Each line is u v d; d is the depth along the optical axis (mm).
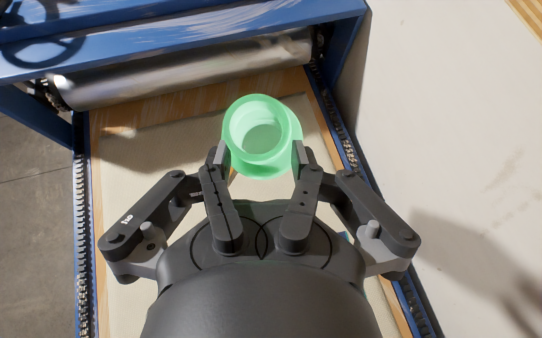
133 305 467
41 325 1184
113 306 466
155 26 419
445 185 386
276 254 97
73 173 558
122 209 527
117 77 523
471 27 290
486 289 361
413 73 393
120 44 404
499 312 349
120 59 404
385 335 456
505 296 334
